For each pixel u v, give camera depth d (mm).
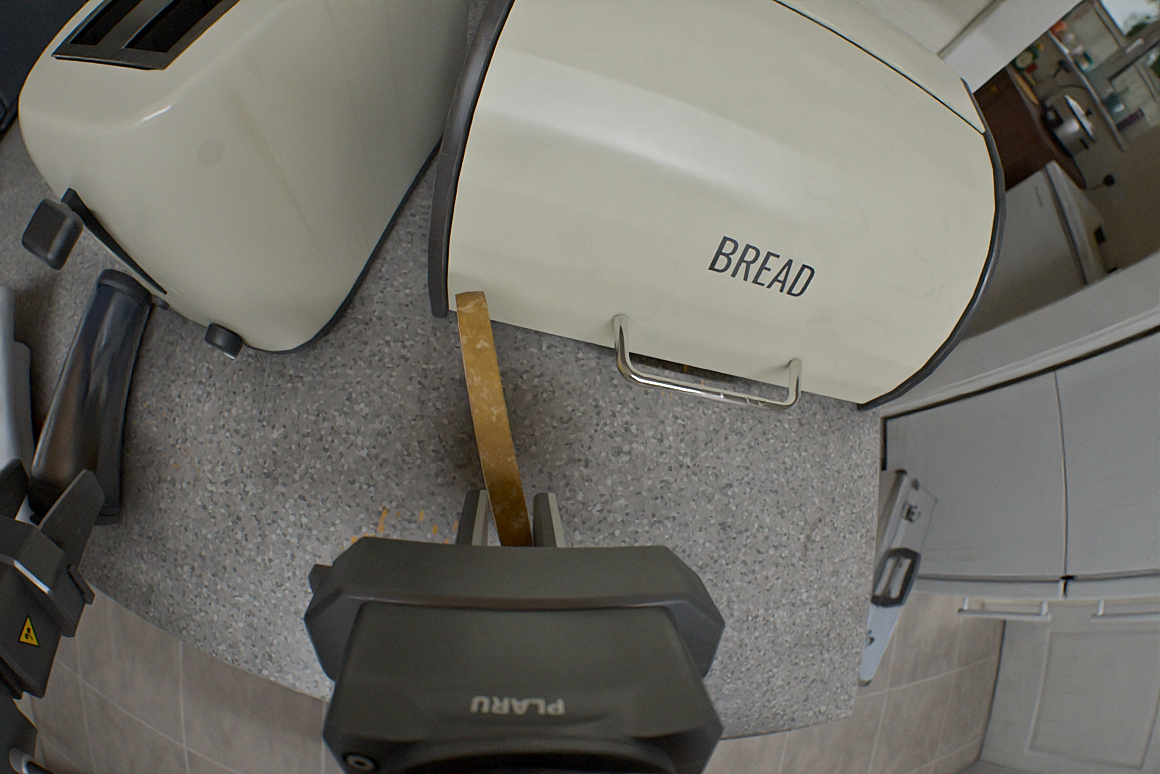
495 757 55
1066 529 782
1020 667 1317
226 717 584
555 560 118
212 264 128
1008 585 874
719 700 249
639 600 108
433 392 257
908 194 233
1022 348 988
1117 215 1271
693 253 230
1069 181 1185
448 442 251
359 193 206
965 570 1022
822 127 214
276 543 194
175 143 83
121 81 67
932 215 240
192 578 163
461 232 212
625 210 213
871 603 833
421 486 237
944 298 264
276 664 168
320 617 86
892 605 807
